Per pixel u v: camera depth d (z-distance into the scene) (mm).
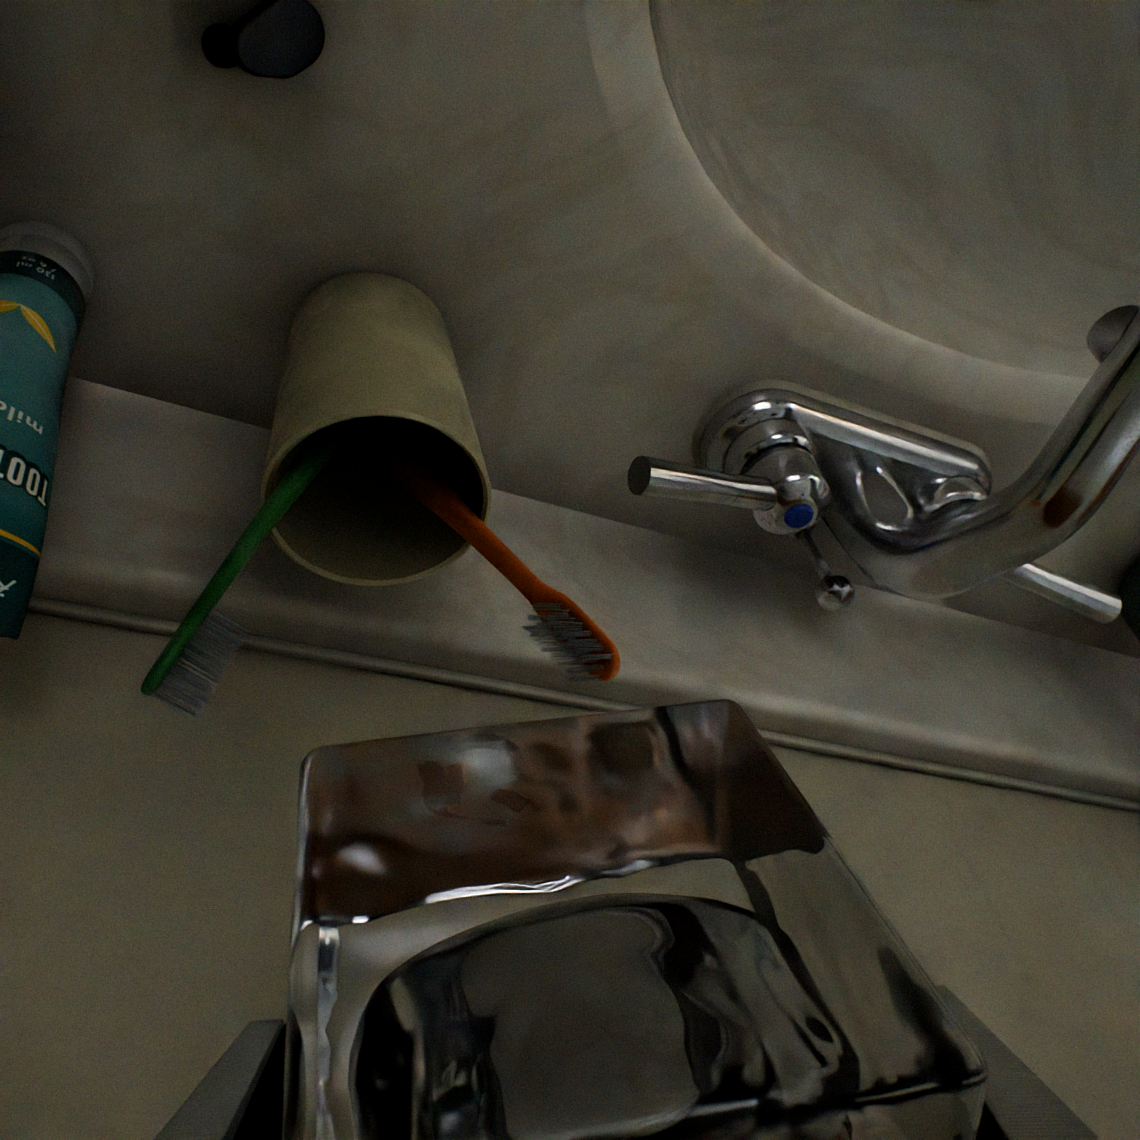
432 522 364
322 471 377
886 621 541
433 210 369
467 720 392
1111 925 471
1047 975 427
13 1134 239
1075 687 578
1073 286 518
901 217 507
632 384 432
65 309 330
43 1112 244
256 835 319
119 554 348
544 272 392
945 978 401
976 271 509
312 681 373
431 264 383
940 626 559
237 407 412
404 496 379
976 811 491
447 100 345
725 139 434
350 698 375
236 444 414
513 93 346
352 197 362
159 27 318
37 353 305
